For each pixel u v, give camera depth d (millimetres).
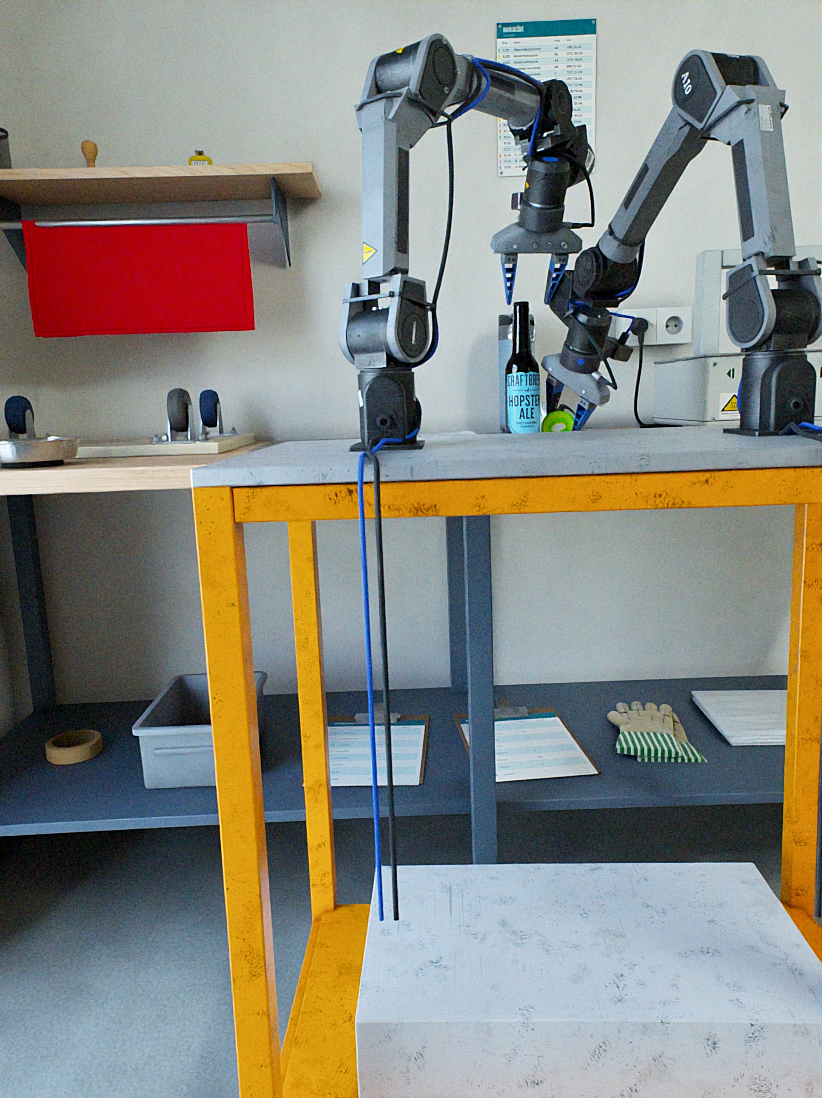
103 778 1553
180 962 1489
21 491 1218
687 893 1099
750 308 871
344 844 1850
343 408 1884
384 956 997
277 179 1636
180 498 1916
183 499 1916
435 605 1970
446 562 1952
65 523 1923
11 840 1936
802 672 1162
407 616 1974
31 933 1593
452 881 1142
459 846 1824
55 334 1692
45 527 1924
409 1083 909
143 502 1916
